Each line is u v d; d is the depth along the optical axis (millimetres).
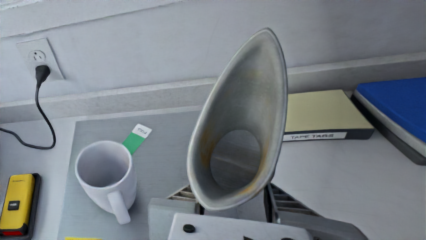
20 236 587
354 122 513
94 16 590
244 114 217
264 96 200
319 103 551
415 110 495
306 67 576
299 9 522
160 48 627
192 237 164
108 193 456
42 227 606
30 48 678
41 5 594
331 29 537
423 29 527
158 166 559
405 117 490
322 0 507
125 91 690
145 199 527
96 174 544
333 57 572
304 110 552
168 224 199
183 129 593
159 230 203
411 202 463
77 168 490
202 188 194
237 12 547
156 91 668
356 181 486
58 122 779
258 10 537
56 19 609
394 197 468
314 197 485
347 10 514
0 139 806
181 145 572
